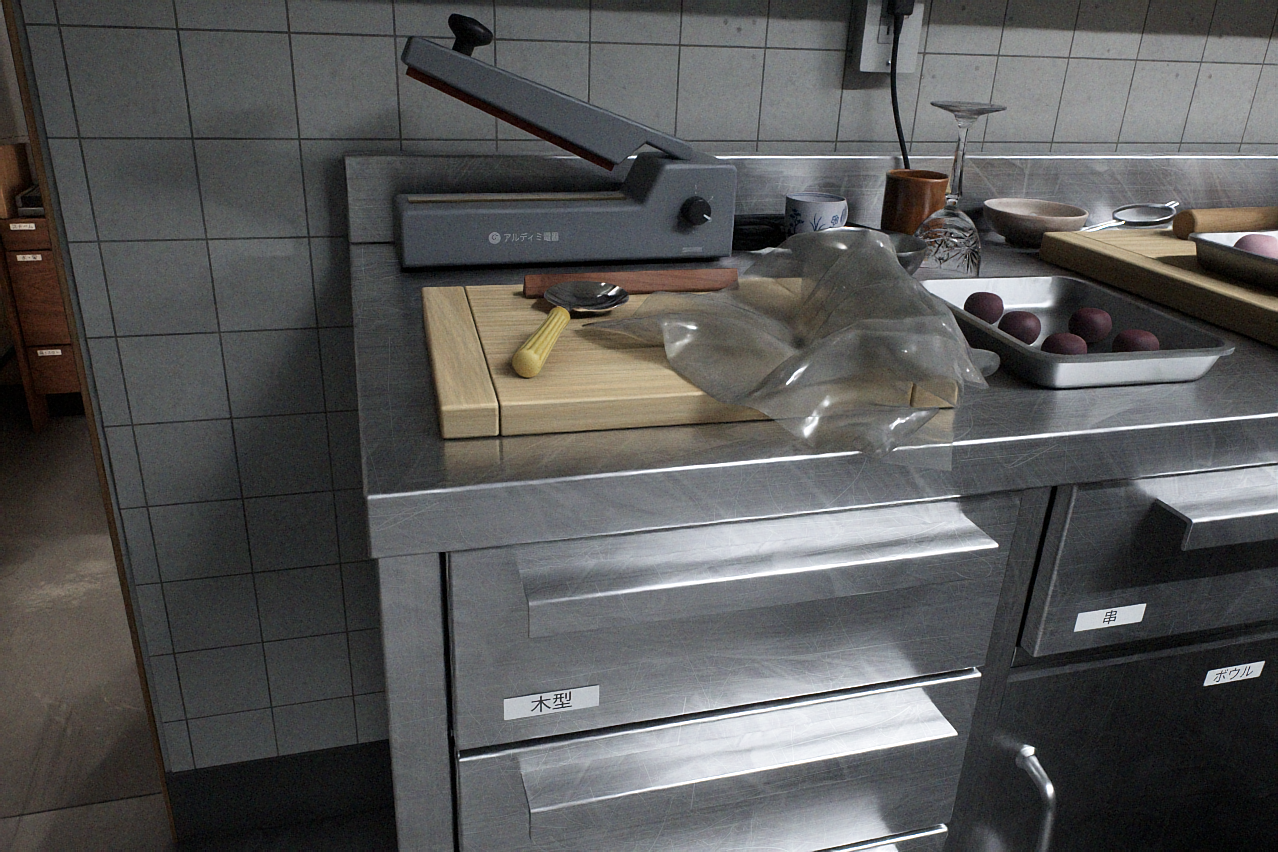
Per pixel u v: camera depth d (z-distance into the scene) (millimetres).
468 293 784
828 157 1117
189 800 1265
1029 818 832
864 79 1131
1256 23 1246
